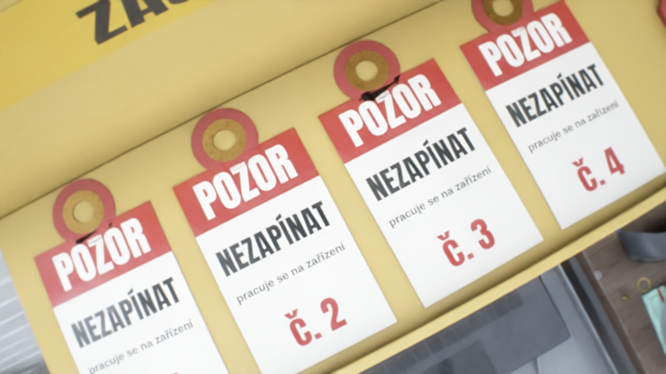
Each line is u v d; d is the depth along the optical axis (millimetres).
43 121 290
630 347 941
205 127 371
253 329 346
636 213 347
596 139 366
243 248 356
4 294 529
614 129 367
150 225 359
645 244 897
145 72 298
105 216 360
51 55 245
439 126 369
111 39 257
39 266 355
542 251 354
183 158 368
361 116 371
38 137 301
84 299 351
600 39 380
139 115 336
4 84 246
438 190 361
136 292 351
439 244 355
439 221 357
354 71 376
